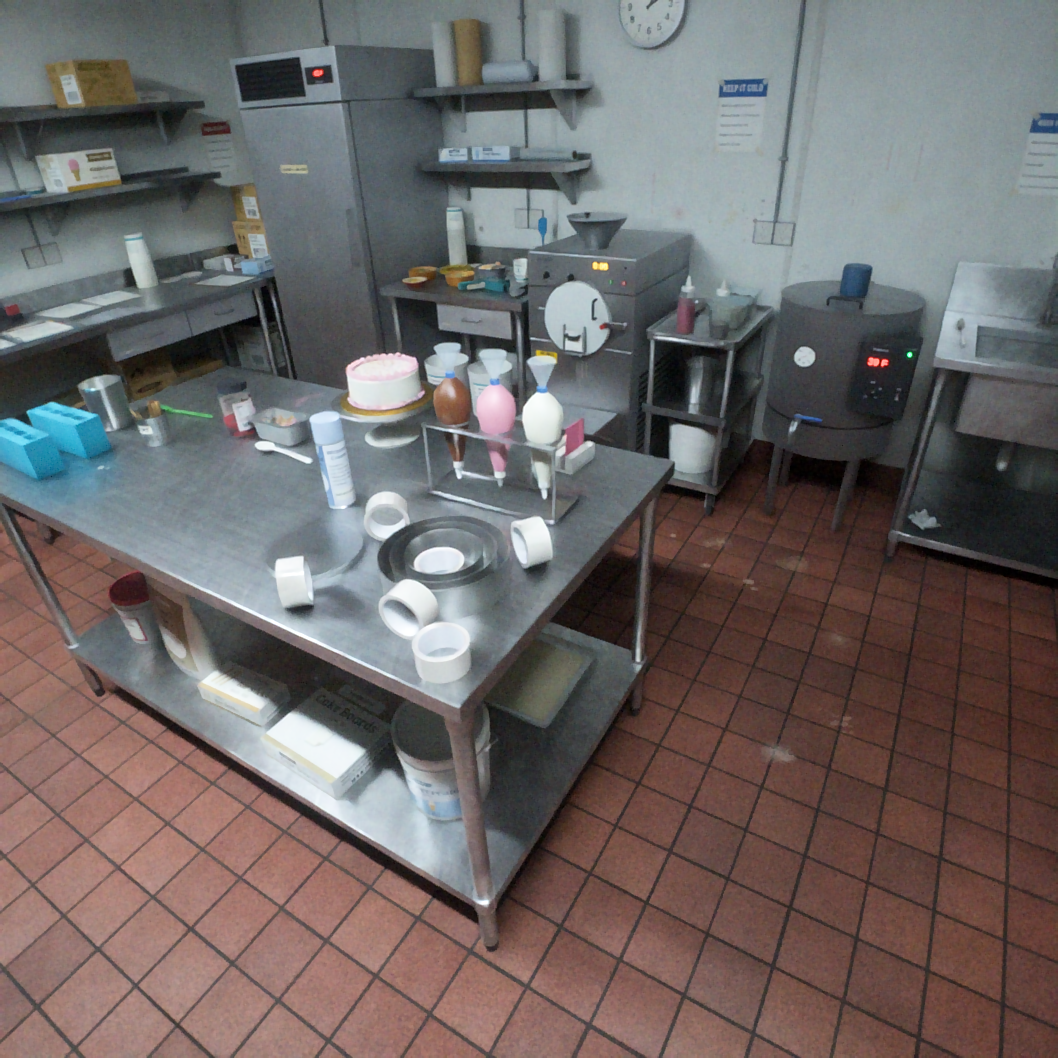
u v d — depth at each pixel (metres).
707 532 3.051
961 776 1.918
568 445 1.652
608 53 3.001
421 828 1.590
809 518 3.119
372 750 1.730
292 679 2.023
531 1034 1.421
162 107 3.417
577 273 2.870
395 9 3.399
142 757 2.085
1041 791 1.860
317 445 1.484
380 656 1.140
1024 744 2.000
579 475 1.656
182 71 3.729
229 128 4.066
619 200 3.308
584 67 3.083
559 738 1.803
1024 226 2.537
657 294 3.003
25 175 3.217
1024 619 2.474
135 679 2.041
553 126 3.290
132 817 1.902
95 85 3.145
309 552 1.392
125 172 3.621
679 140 3.033
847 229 2.863
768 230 3.017
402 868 1.756
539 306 3.043
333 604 1.263
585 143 3.255
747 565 2.829
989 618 2.488
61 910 1.672
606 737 2.102
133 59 3.490
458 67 3.234
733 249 3.147
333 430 1.463
